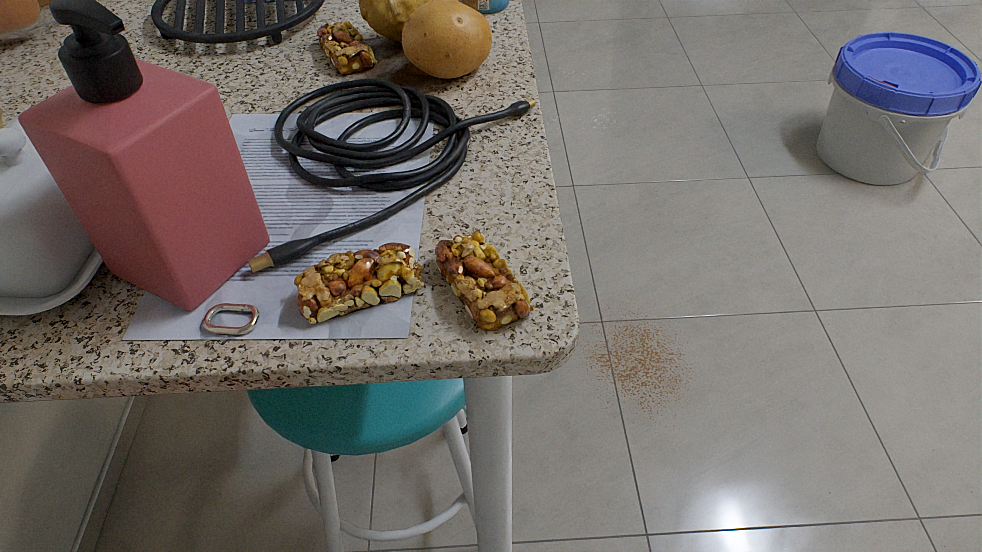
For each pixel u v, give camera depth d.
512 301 0.414
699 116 1.933
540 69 2.129
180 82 0.387
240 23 0.679
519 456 1.201
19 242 0.414
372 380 0.417
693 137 1.862
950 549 1.076
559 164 1.788
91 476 1.110
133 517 1.134
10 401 0.412
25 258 0.418
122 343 0.421
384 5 0.626
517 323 0.427
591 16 2.375
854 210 1.642
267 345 0.418
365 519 1.125
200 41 0.663
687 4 2.427
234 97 0.617
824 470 1.173
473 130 0.575
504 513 0.662
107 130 0.354
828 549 1.079
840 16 2.344
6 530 0.910
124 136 0.354
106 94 0.360
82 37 0.349
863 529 1.100
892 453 1.193
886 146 1.618
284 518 1.129
